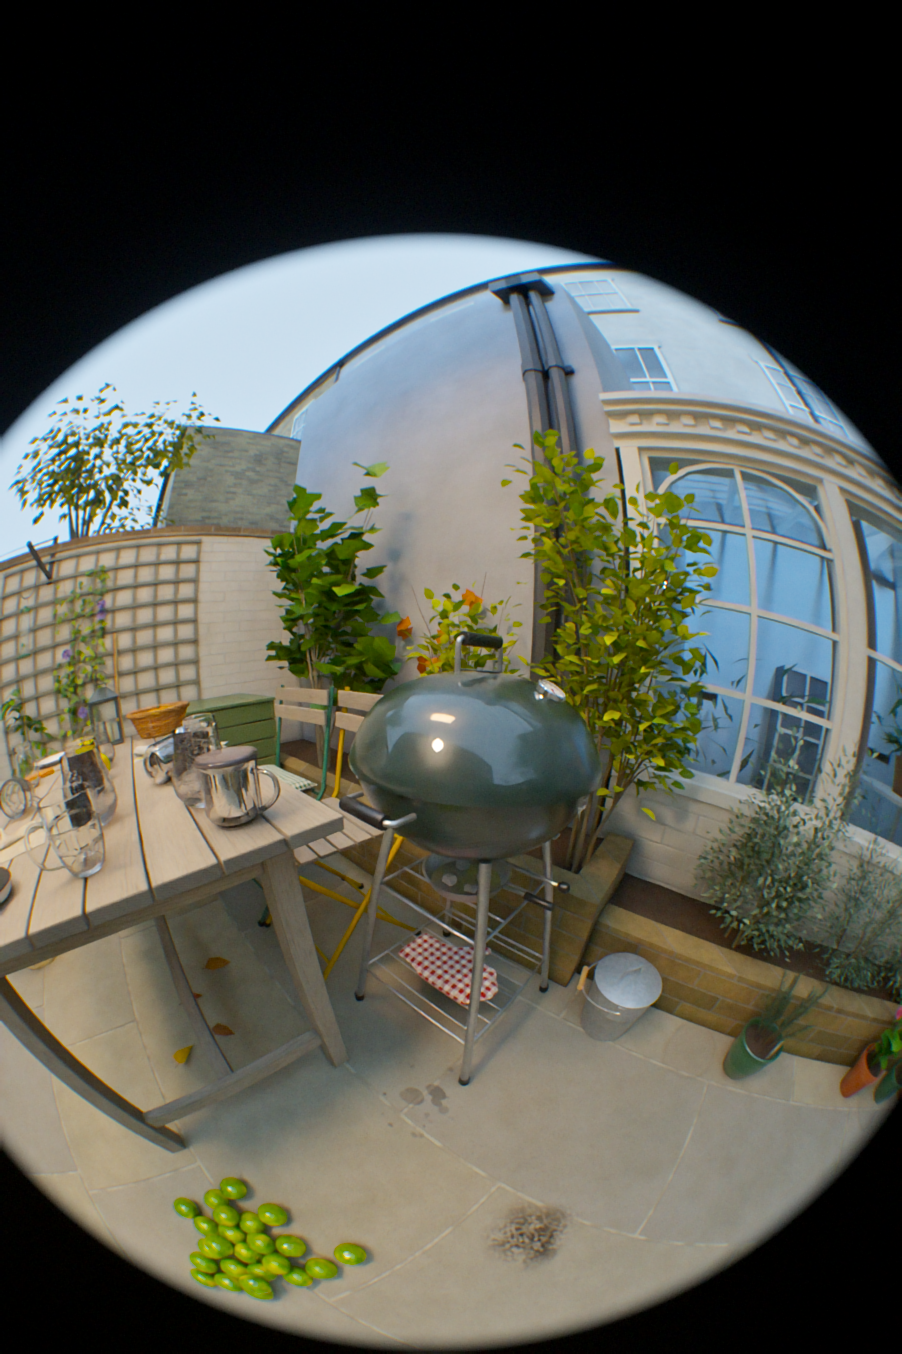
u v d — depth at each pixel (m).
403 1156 0.483
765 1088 0.396
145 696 1.670
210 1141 0.406
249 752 0.397
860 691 0.436
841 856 0.530
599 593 0.820
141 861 0.311
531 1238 0.246
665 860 1.098
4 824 0.314
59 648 1.091
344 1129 0.538
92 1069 0.418
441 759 0.459
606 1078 0.642
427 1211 0.342
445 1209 0.348
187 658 1.818
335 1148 0.484
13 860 0.238
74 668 1.214
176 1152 0.330
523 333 0.486
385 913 1.201
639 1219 0.211
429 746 0.467
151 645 1.579
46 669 1.046
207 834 0.385
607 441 0.715
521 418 0.860
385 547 1.591
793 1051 0.441
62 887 0.232
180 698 1.853
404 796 0.495
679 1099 0.509
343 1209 0.327
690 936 0.811
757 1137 0.260
